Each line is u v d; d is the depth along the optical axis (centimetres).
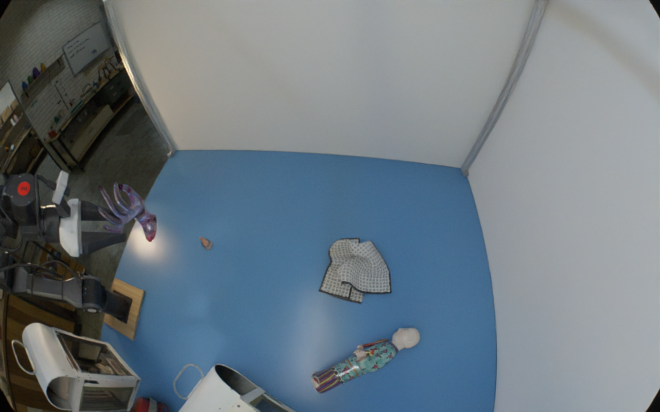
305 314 47.7
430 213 62.3
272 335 44.8
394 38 41.3
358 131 65.4
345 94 55.5
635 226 11.1
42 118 119.5
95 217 26.7
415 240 57.8
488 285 50.0
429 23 36.6
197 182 67.9
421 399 36.0
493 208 54.2
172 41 41.0
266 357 41.9
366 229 59.6
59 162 171.2
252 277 52.1
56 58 105.9
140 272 50.2
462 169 70.5
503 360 36.2
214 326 44.8
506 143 48.2
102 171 192.9
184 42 42.0
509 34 32.5
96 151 216.3
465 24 34.5
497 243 50.7
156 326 42.7
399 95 53.7
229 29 40.7
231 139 71.5
